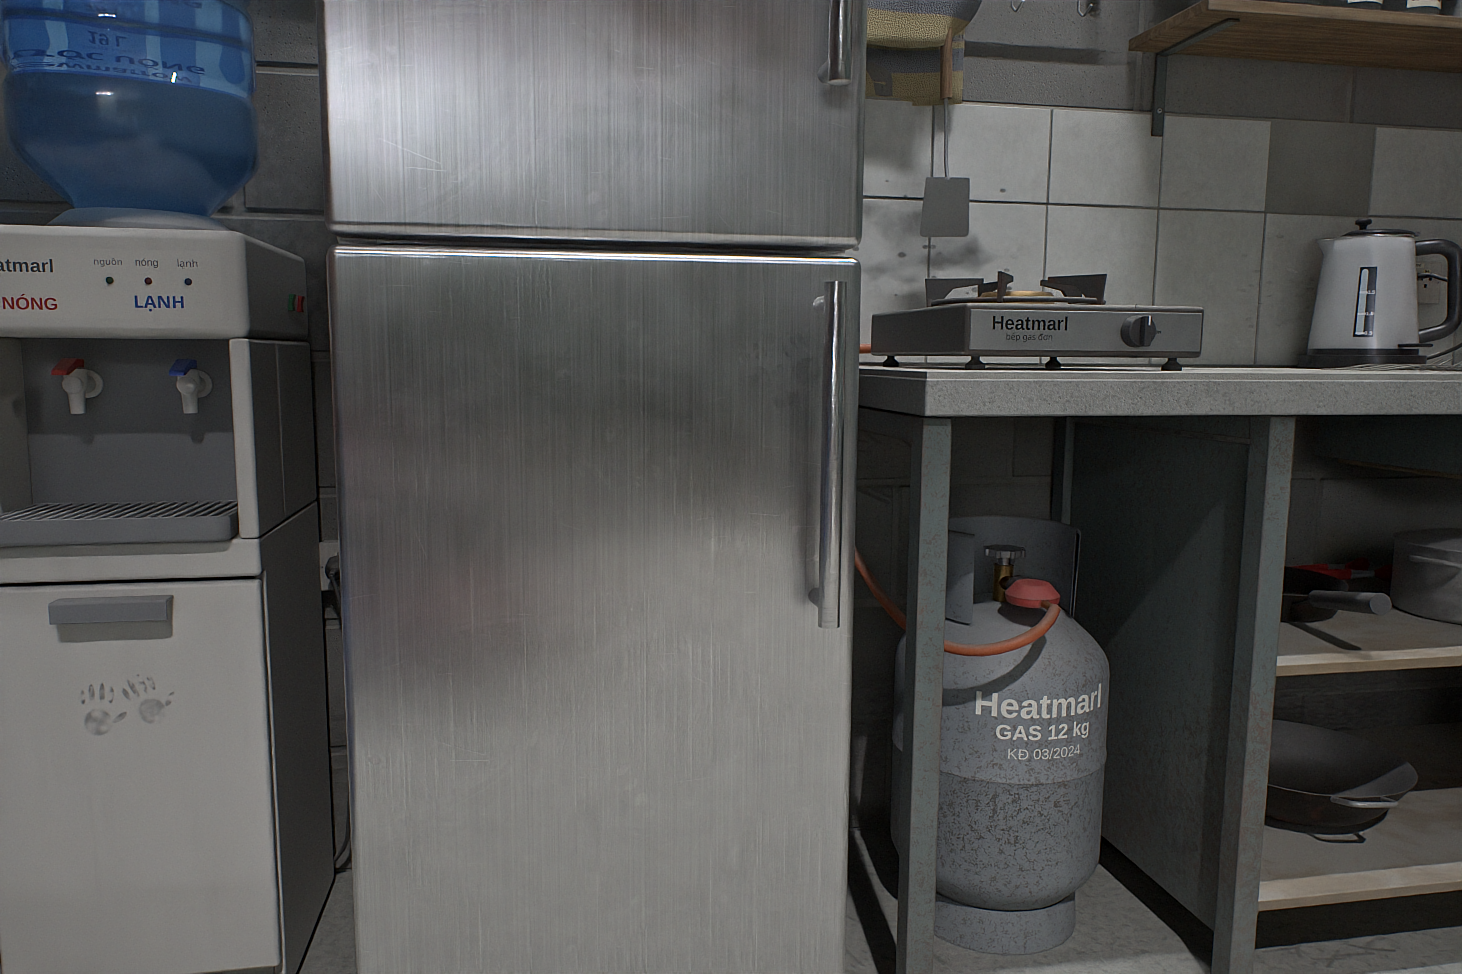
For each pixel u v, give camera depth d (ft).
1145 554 4.897
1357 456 5.473
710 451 3.373
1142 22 5.493
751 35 3.228
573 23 3.125
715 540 3.415
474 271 3.164
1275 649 4.110
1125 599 5.071
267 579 3.992
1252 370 4.502
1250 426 4.102
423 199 3.110
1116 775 5.177
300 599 4.526
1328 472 6.058
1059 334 3.946
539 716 3.380
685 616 3.429
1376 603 4.144
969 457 5.611
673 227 3.259
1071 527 4.758
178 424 4.151
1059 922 4.663
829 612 3.311
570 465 3.294
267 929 4.073
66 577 3.772
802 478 3.443
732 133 3.255
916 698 3.847
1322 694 6.238
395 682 3.280
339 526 3.199
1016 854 4.430
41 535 3.685
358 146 3.058
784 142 3.289
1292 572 5.329
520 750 3.383
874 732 5.717
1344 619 4.865
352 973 4.421
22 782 3.834
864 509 5.541
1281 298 5.810
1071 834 4.479
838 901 3.668
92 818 3.897
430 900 3.392
